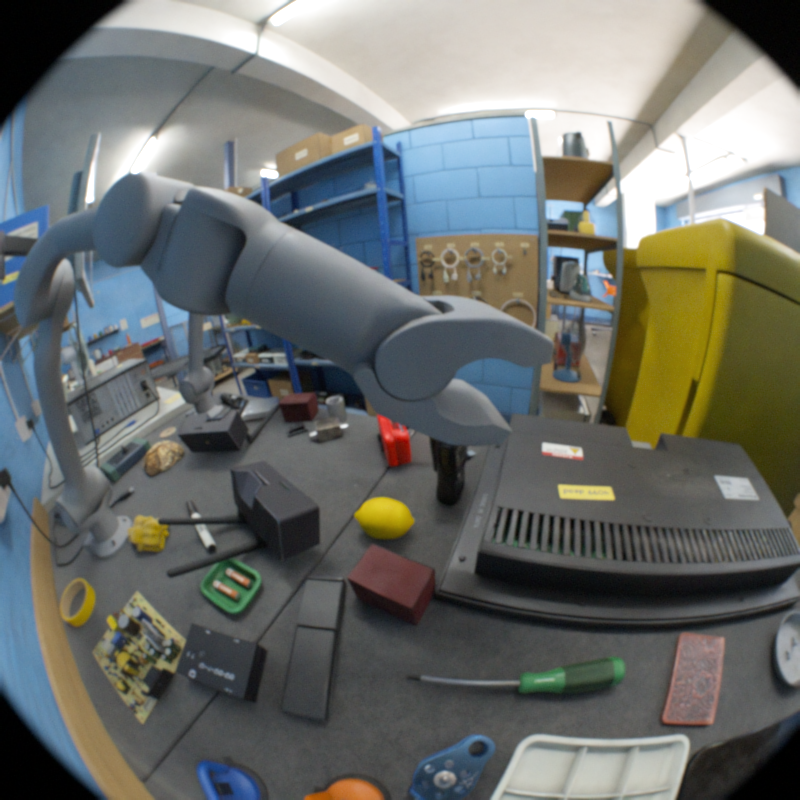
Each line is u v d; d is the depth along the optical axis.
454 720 0.146
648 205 3.194
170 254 0.106
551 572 0.229
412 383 0.163
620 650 0.167
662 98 0.656
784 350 0.257
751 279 0.261
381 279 0.157
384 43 0.757
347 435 0.577
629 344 1.419
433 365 0.159
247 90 0.927
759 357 0.309
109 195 0.072
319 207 1.373
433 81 1.257
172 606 0.222
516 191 1.221
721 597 0.146
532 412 1.483
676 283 0.554
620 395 1.574
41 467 0.401
